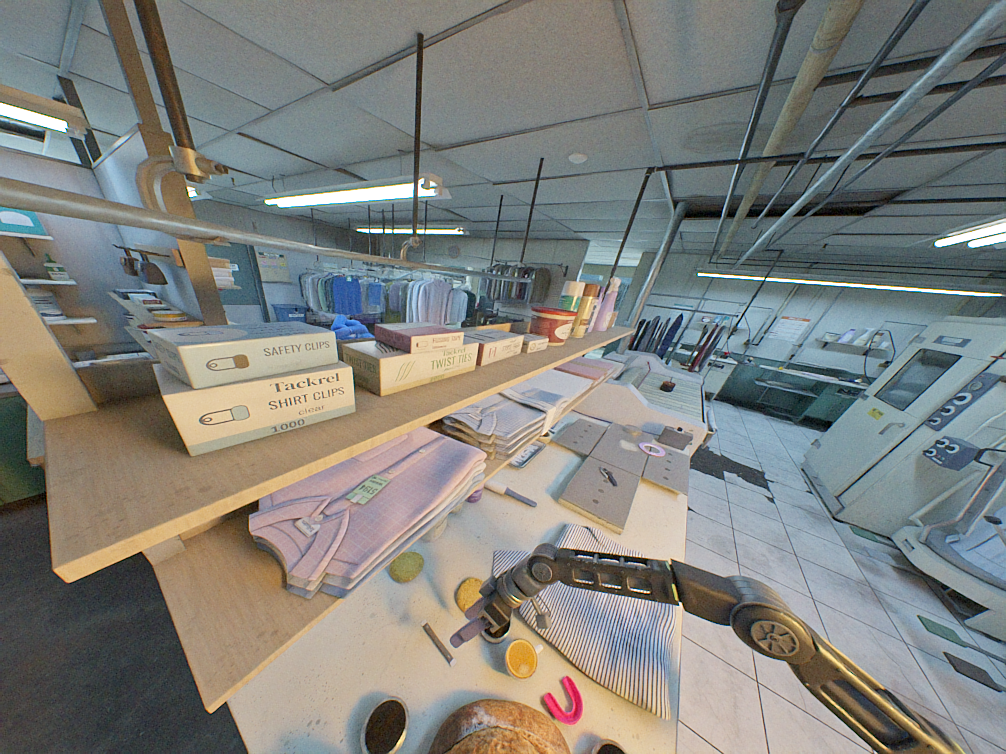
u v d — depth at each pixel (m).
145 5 0.349
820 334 3.796
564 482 1.138
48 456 0.206
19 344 0.220
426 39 0.916
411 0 0.771
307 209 4.269
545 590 0.686
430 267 1.288
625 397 1.698
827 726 1.046
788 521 2.060
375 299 4.857
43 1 0.936
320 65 1.085
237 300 5.236
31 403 0.236
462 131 1.443
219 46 1.045
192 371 0.200
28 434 1.106
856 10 0.591
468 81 1.059
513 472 1.162
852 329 3.559
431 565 0.754
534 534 0.884
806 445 3.308
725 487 2.365
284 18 0.874
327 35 0.923
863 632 1.378
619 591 0.484
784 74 0.891
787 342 4.000
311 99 1.331
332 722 0.479
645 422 1.678
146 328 1.408
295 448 0.245
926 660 1.291
